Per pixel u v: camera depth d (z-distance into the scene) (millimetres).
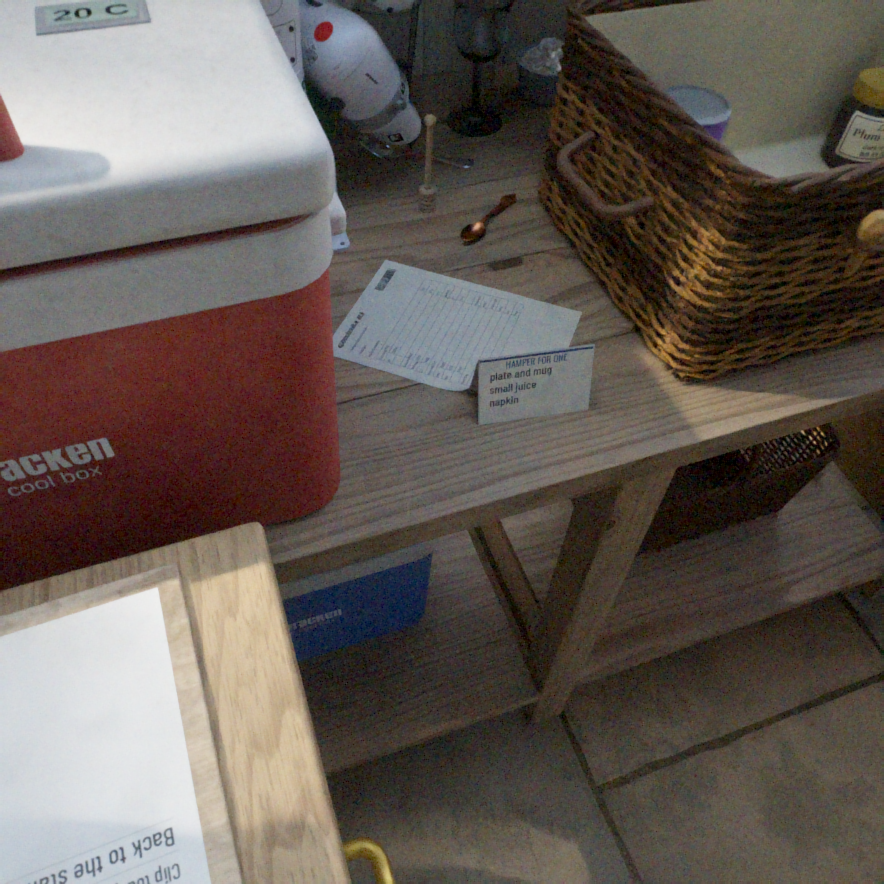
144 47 397
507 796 1183
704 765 1221
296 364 450
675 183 601
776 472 1172
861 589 1425
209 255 367
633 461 629
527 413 651
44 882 319
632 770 1216
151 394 427
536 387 638
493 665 1168
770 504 1305
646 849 1141
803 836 1159
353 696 1132
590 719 1263
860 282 648
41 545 498
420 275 770
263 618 403
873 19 837
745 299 613
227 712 371
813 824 1170
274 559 560
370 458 622
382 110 761
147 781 345
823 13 808
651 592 1255
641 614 1229
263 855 332
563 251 804
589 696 1287
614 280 739
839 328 712
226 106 361
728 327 628
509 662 1172
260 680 381
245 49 399
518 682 1152
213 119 353
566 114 750
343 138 936
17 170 322
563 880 1112
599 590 893
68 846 328
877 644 1367
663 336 682
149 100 362
